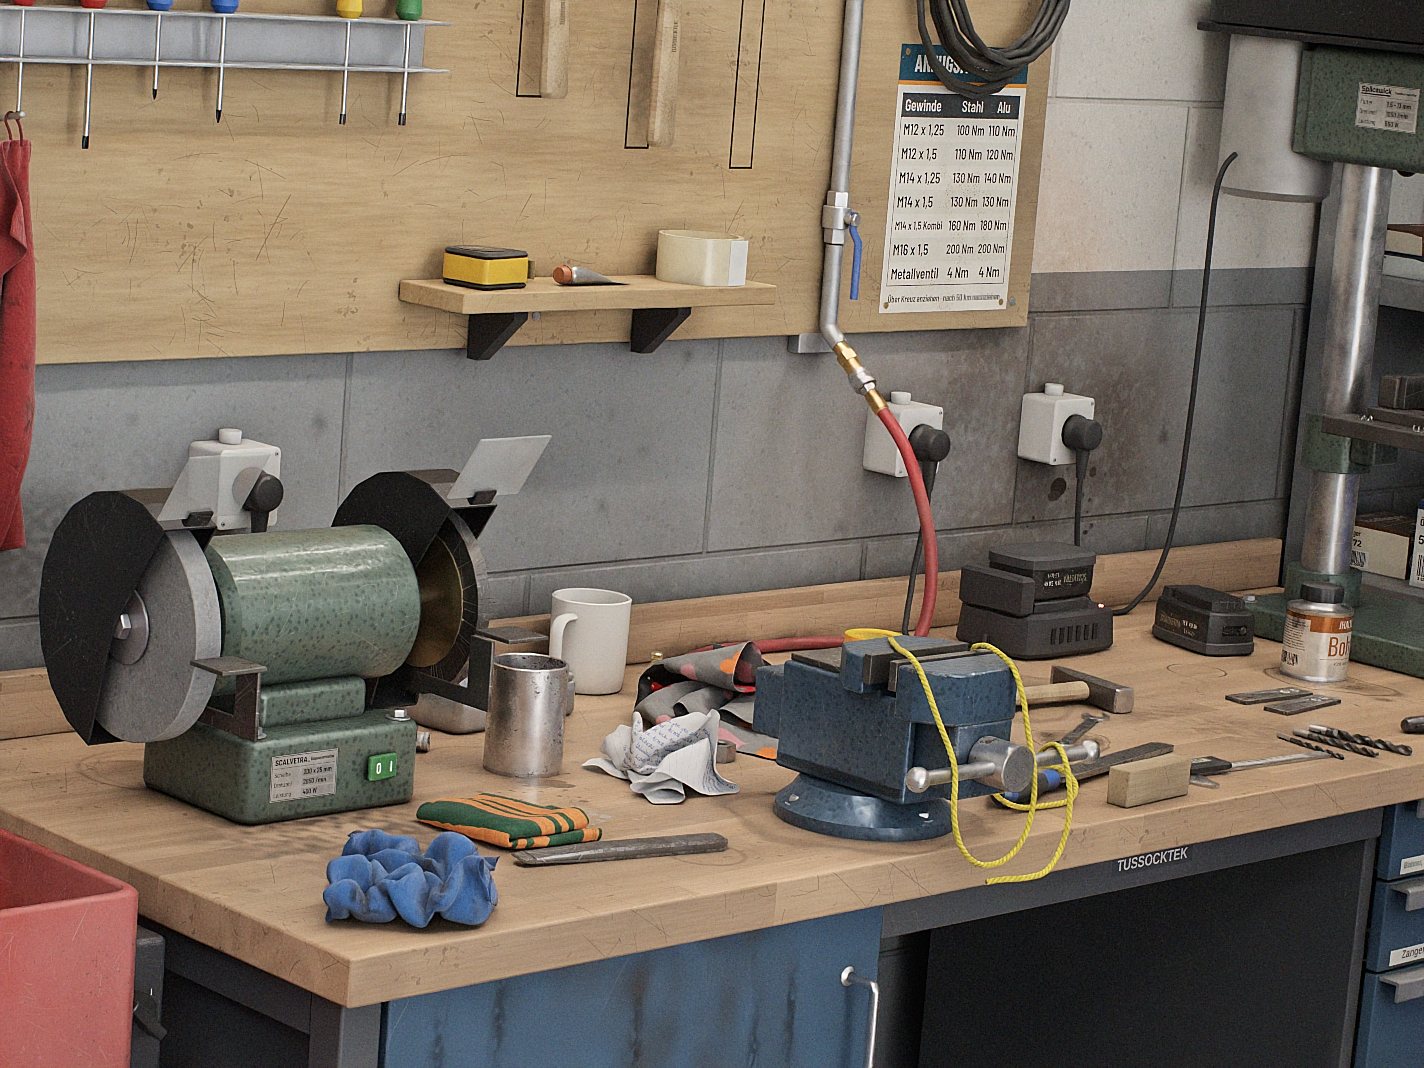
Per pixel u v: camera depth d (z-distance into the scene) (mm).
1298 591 4254
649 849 3051
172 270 3334
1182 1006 3898
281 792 3061
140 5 3256
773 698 3283
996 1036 4100
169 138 3305
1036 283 4195
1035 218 4146
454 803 3104
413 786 3169
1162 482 4422
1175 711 3783
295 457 3495
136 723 3024
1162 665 4013
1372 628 4139
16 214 3126
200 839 2998
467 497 3186
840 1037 3165
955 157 4034
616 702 3621
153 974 2857
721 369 3869
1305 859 3764
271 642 3049
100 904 2741
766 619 3929
